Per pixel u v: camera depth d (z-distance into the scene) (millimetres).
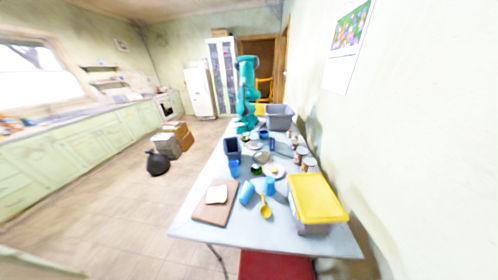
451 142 230
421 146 280
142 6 2264
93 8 2069
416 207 285
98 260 916
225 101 3347
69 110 1868
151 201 1386
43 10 1562
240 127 1011
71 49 1857
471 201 202
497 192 176
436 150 253
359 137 487
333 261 623
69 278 669
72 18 1840
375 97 412
